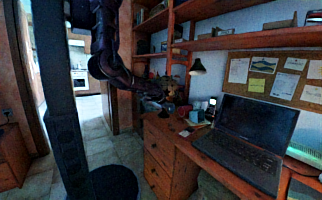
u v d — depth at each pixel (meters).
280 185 0.340
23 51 0.948
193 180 0.893
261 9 0.630
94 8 0.328
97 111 2.582
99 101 3.273
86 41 3.483
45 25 0.313
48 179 0.968
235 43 0.608
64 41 0.355
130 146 1.534
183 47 0.865
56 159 0.397
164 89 0.713
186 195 0.889
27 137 1.098
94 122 2.091
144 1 1.343
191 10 0.791
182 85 1.200
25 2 2.541
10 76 0.928
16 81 0.963
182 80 1.244
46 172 1.033
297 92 0.549
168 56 0.919
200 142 0.541
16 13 0.854
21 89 0.990
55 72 0.357
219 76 0.907
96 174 0.847
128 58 1.600
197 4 0.706
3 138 0.757
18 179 0.834
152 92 0.500
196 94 1.114
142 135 1.626
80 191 0.485
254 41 0.527
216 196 0.565
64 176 0.427
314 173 0.375
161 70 1.535
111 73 0.318
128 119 1.832
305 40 0.407
